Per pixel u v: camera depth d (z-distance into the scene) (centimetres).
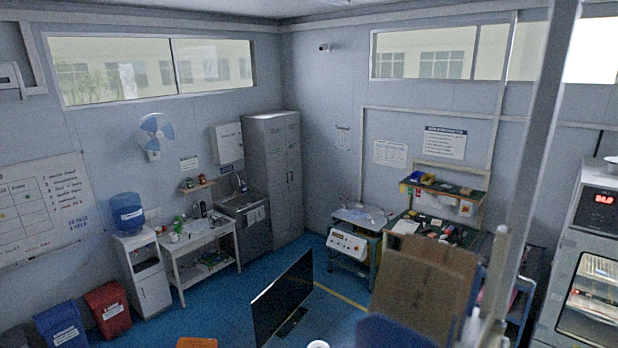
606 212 189.9
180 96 337.3
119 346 295.4
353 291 360.4
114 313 298.9
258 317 274.2
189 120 350.7
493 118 281.6
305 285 339.5
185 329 313.9
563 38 77.2
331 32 367.2
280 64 433.7
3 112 233.3
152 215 337.9
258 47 399.9
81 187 283.1
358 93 367.7
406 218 340.1
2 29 222.8
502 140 284.4
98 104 280.9
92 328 316.5
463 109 298.5
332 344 293.3
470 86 288.8
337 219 384.0
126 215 288.7
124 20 277.2
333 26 357.6
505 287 104.8
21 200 251.8
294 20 396.6
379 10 323.0
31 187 255.1
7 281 256.4
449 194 296.4
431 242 98.3
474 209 314.4
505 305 106.5
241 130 407.0
